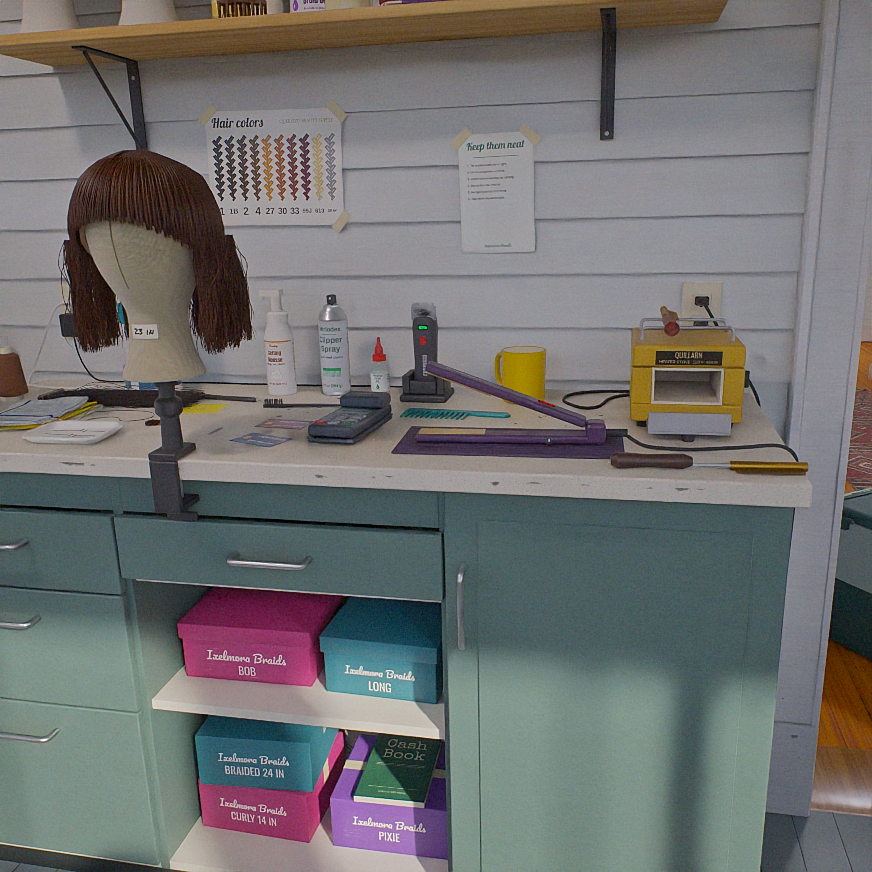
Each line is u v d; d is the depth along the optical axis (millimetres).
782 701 1722
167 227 1107
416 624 1482
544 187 1574
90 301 1205
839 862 1649
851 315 1502
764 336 1567
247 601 1586
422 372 1579
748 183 1500
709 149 1495
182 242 1126
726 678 1207
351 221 1660
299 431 1395
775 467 1124
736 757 1239
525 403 1249
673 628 1203
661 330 1466
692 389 1421
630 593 1202
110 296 1256
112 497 1365
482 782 1338
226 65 1639
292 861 1542
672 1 1276
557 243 1596
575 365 1647
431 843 1532
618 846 1318
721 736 1232
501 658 1272
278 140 1646
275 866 1531
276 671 1501
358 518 1284
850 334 1511
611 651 1232
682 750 1251
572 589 1219
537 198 1580
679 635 1204
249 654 1502
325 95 1609
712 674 1209
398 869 1517
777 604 1165
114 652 1424
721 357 1304
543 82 1524
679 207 1531
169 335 1197
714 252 1541
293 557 1303
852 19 1382
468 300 1659
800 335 1517
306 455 1258
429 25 1403
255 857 1554
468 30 1451
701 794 1264
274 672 1502
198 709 1456
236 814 1607
